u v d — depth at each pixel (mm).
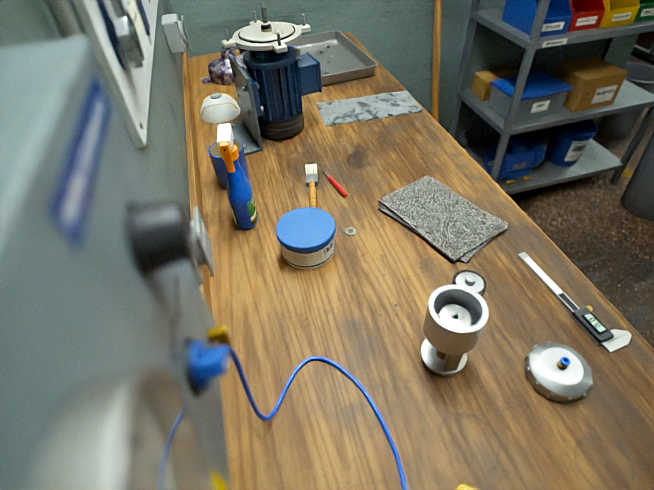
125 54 481
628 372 609
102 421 115
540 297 714
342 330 688
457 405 589
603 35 1600
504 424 566
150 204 236
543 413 574
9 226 119
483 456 539
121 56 506
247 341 682
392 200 898
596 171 2193
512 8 1643
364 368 637
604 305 695
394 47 1860
